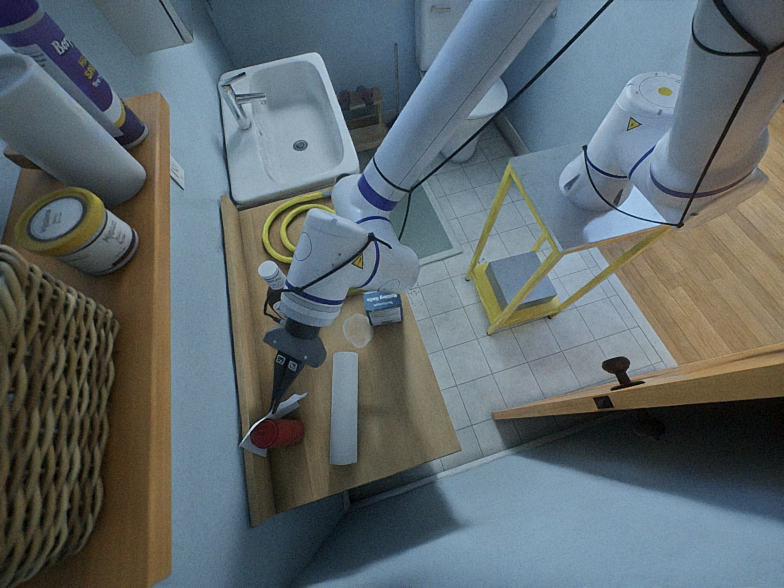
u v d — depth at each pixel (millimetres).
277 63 1307
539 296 1451
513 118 2093
